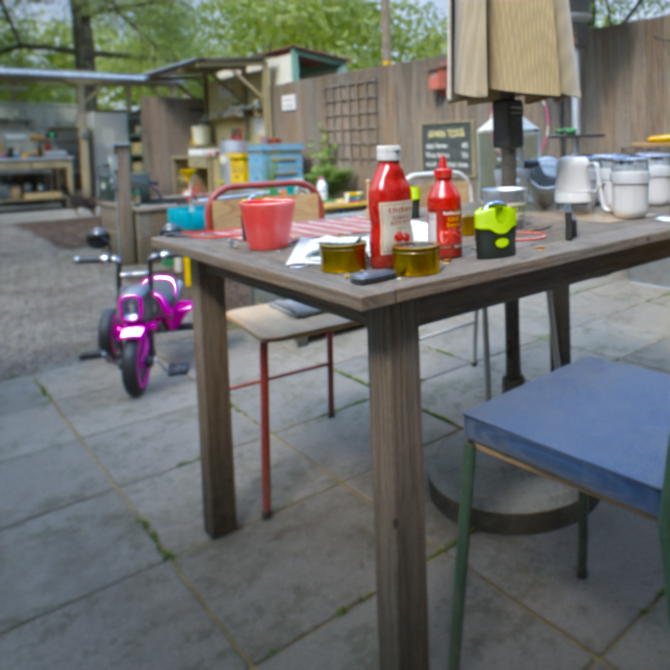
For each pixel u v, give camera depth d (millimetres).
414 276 982
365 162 7303
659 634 1210
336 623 1258
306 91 8173
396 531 969
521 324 3292
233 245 1323
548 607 1287
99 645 1216
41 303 4008
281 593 1347
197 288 1502
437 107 6328
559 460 913
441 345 2981
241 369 2722
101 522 1621
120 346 2448
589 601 1301
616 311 3499
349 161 7545
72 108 12573
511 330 1715
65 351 3026
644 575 1375
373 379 983
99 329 2788
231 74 10056
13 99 11925
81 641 1227
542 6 1524
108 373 2709
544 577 1376
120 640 1227
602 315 3425
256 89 9091
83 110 10397
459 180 6159
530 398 1102
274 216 1256
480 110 5890
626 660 1151
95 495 1754
